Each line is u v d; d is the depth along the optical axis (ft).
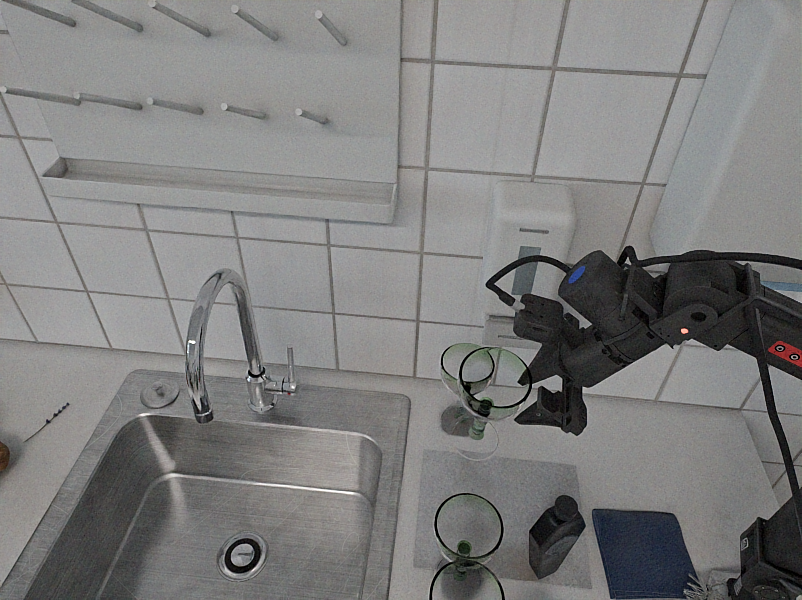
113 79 2.646
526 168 2.764
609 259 1.982
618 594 2.834
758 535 2.497
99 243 3.343
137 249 3.342
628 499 3.214
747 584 2.544
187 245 3.284
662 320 1.880
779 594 2.456
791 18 1.885
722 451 3.453
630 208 2.844
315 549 3.547
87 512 3.223
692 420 3.609
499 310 2.932
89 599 3.277
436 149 2.750
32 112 2.850
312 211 2.760
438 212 2.972
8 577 2.845
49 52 2.599
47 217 3.261
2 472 3.262
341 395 3.679
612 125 2.590
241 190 2.924
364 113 2.622
